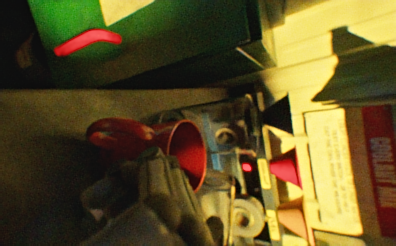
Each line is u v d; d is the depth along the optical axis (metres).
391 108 0.560
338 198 0.653
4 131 0.149
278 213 0.606
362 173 0.613
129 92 0.261
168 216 0.063
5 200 0.146
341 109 0.607
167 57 0.306
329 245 0.654
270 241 0.609
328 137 0.634
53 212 0.169
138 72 0.339
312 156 0.665
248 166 0.630
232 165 0.605
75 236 0.182
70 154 0.186
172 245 0.063
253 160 0.728
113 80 0.371
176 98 0.367
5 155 0.148
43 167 0.166
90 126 0.168
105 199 0.094
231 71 0.503
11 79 0.770
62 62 0.432
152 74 0.348
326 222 0.683
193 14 0.274
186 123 0.211
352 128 0.603
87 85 0.408
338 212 0.661
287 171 0.542
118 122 0.156
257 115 0.544
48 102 0.175
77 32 0.392
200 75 0.468
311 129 0.652
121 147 0.194
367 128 0.588
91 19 0.368
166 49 0.304
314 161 0.665
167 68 0.330
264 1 0.347
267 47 0.312
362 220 0.636
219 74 0.518
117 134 0.214
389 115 0.564
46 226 0.164
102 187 0.094
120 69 0.357
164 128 0.182
